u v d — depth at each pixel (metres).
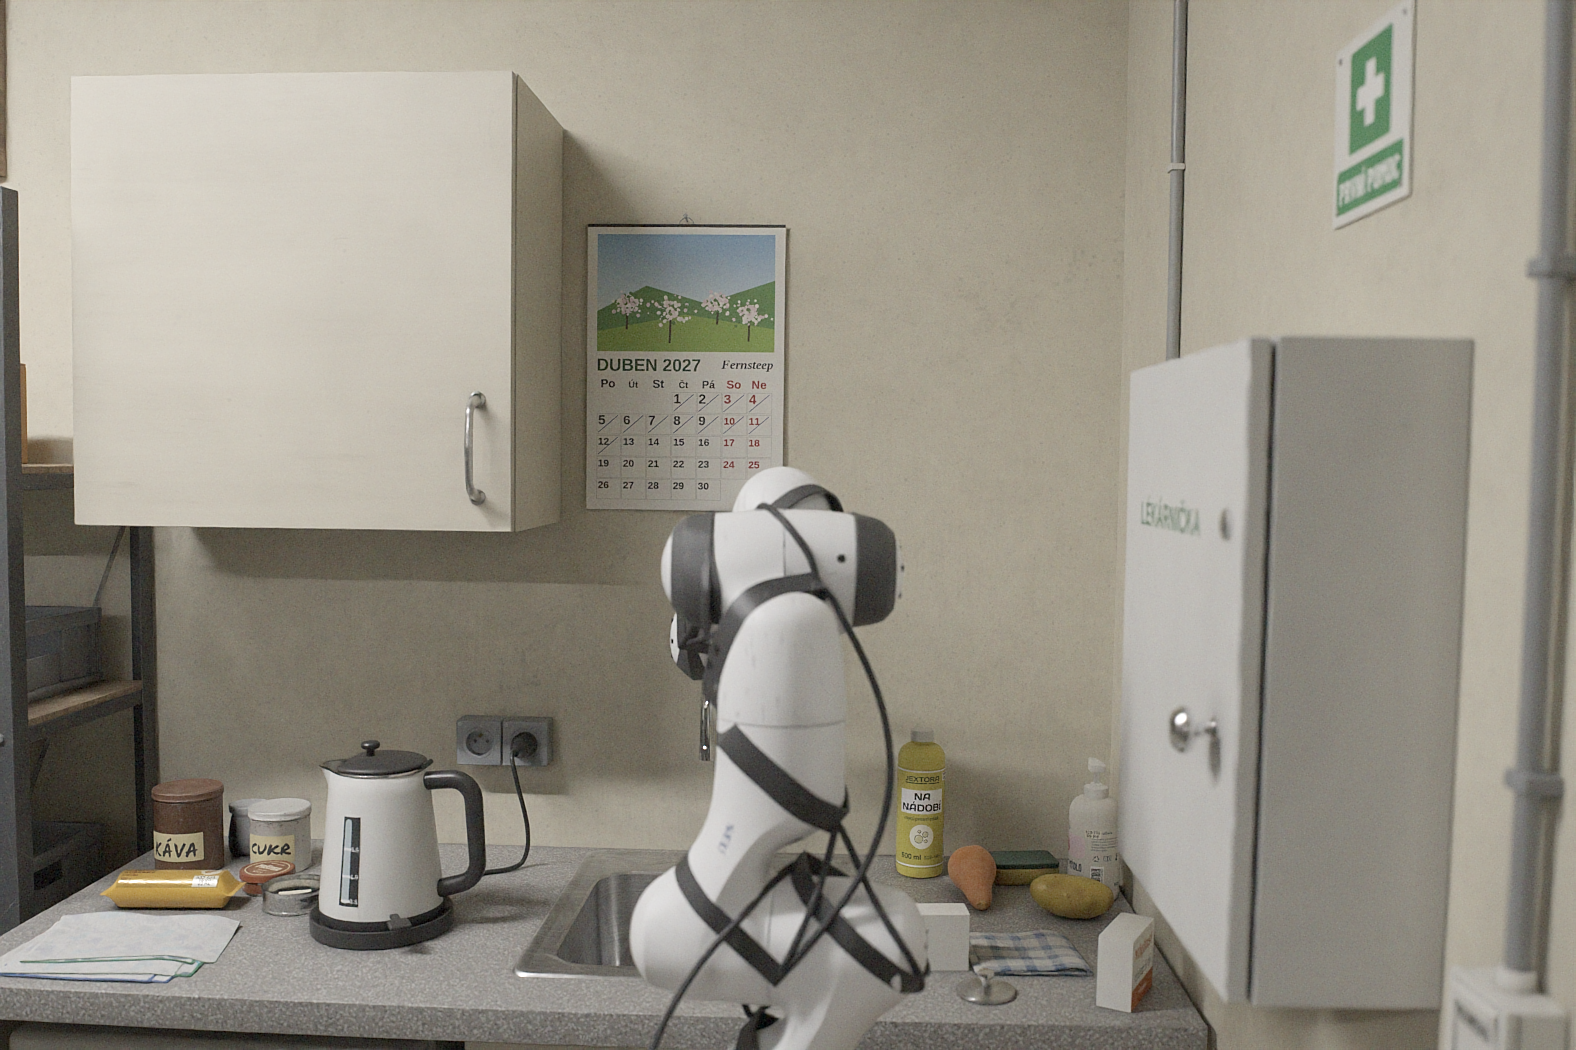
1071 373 1.961
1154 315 1.752
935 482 1.979
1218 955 0.904
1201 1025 1.406
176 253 1.695
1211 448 0.945
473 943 1.620
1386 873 0.877
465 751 1.989
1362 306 1.044
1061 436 1.967
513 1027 1.430
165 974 1.489
